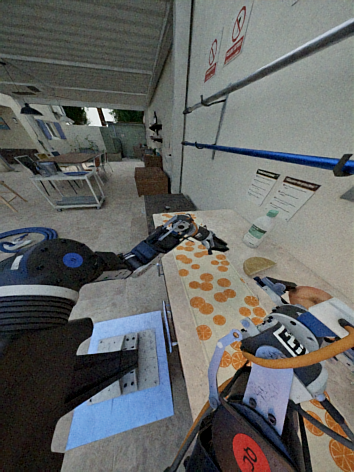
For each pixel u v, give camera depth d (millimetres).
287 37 496
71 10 1279
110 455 586
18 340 100
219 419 123
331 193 443
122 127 7829
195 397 262
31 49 1891
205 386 274
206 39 975
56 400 123
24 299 138
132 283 1274
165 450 598
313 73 442
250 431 109
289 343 137
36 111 2480
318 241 498
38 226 2016
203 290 447
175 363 830
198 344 330
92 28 1475
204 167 1316
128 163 6927
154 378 505
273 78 566
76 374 189
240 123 781
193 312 389
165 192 3126
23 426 94
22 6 1292
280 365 116
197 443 133
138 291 1210
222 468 110
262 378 124
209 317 380
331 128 420
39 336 116
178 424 654
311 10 424
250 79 508
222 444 115
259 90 635
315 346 154
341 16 369
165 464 573
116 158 7268
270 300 425
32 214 2310
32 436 99
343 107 390
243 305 410
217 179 1117
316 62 431
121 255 375
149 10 1254
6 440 84
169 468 149
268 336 142
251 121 705
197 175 1516
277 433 106
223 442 116
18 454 89
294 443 108
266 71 446
